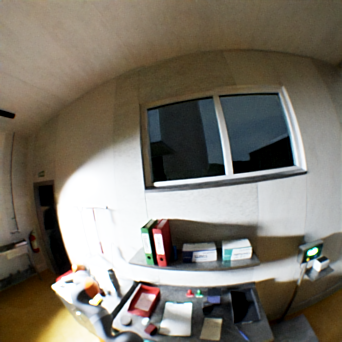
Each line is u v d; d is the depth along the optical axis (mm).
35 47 395
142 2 408
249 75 851
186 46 881
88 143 1213
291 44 597
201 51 944
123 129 1105
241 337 287
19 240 1178
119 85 1154
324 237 611
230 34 702
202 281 885
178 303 685
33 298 664
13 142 1385
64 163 1323
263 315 389
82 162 1226
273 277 725
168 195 985
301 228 705
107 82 1197
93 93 1250
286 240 736
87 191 1194
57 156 1379
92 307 380
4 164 1189
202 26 652
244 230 837
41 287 986
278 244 752
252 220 827
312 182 701
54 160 1400
